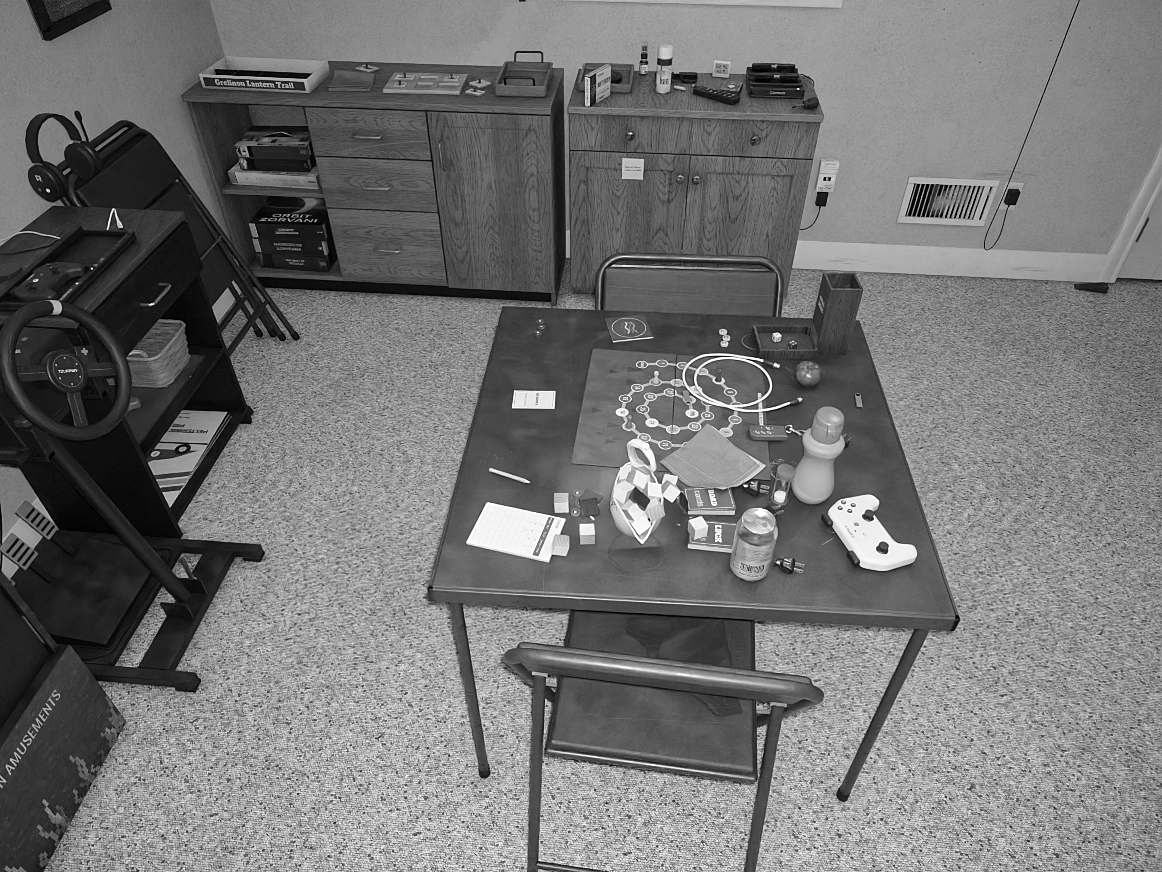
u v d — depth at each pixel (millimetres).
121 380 1707
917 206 3287
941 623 1295
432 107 2757
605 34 2960
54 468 2178
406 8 2961
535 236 3044
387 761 1841
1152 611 2159
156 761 1839
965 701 1959
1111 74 2901
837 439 1374
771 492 1493
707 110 2710
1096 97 2956
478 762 1771
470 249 3105
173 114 2822
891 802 1775
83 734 1758
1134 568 2268
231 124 3117
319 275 3275
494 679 1999
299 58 3113
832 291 1706
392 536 2347
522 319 1920
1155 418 2758
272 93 2817
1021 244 3358
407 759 1844
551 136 2808
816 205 3287
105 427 1637
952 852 1697
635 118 2761
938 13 2820
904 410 2785
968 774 1823
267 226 3168
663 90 2823
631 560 1371
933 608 1299
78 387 1616
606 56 3010
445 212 3014
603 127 2791
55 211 2226
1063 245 3345
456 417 2748
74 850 1694
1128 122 3004
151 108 2697
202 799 1774
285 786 1797
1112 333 3140
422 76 2924
